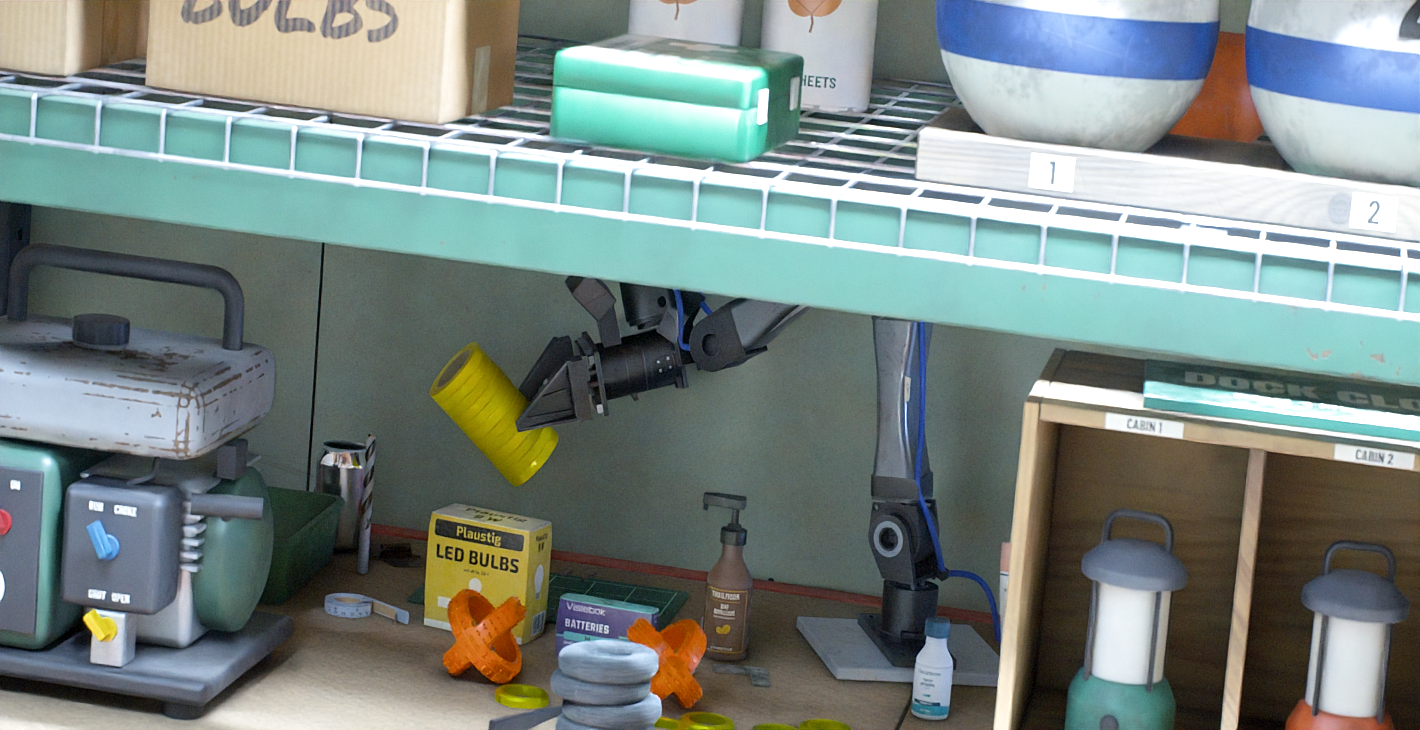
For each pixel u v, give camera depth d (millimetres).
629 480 4325
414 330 4351
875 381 4250
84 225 4414
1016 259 3070
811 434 4274
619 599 4088
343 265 4357
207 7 3275
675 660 3623
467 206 3157
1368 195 3120
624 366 4055
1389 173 3144
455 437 4360
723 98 3163
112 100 3204
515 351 4330
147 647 3537
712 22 3671
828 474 4277
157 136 3203
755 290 3118
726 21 3682
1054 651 3463
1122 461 3425
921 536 3924
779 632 4023
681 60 3220
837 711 3723
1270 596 3416
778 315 3977
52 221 4421
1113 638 3210
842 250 3098
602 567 4242
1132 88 3164
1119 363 3381
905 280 3091
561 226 3143
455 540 3867
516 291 4320
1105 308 3062
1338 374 3032
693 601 4124
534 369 4108
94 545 3413
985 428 4233
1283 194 3134
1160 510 3425
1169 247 3044
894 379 3912
